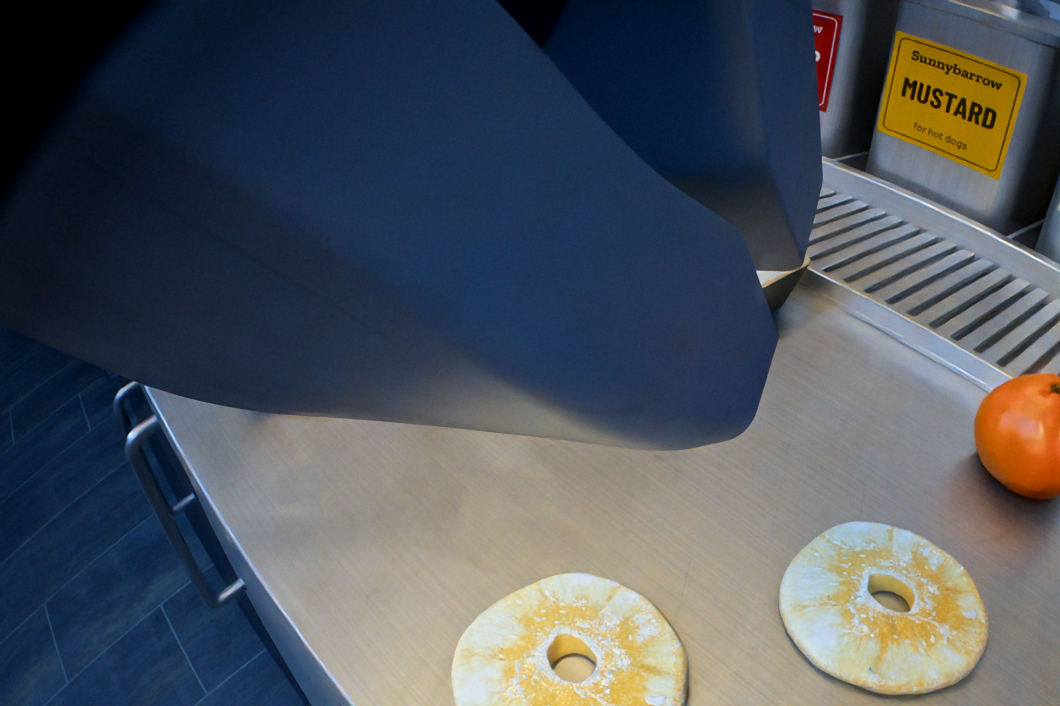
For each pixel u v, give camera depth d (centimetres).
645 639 26.4
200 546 143.1
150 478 50.1
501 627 26.1
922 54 41.3
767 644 27.8
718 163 7.2
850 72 46.7
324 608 26.6
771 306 39.8
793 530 31.3
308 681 63.6
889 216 49.1
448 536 29.3
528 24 6.0
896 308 40.3
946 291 43.2
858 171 49.4
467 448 32.4
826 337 40.3
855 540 30.3
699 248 6.0
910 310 40.9
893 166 49.1
